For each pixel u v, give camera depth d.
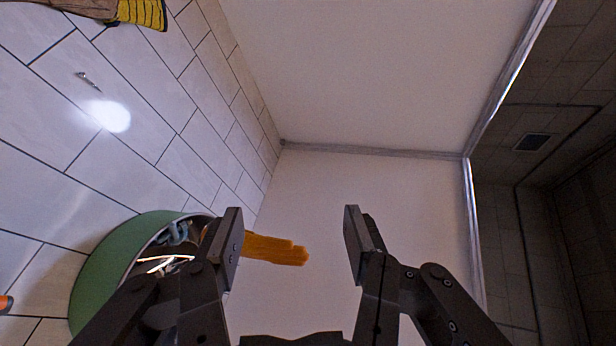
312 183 0.845
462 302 0.082
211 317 0.071
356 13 0.504
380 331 0.069
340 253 0.698
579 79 1.357
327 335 0.074
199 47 0.507
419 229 0.694
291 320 0.627
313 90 0.703
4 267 0.262
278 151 0.929
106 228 0.363
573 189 2.044
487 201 2.390
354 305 0.620
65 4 0.269
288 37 0.583
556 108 1.550
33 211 0.282
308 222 0.768
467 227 0.667
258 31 0.587
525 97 1.533
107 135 0.353
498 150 2.008
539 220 2.213
